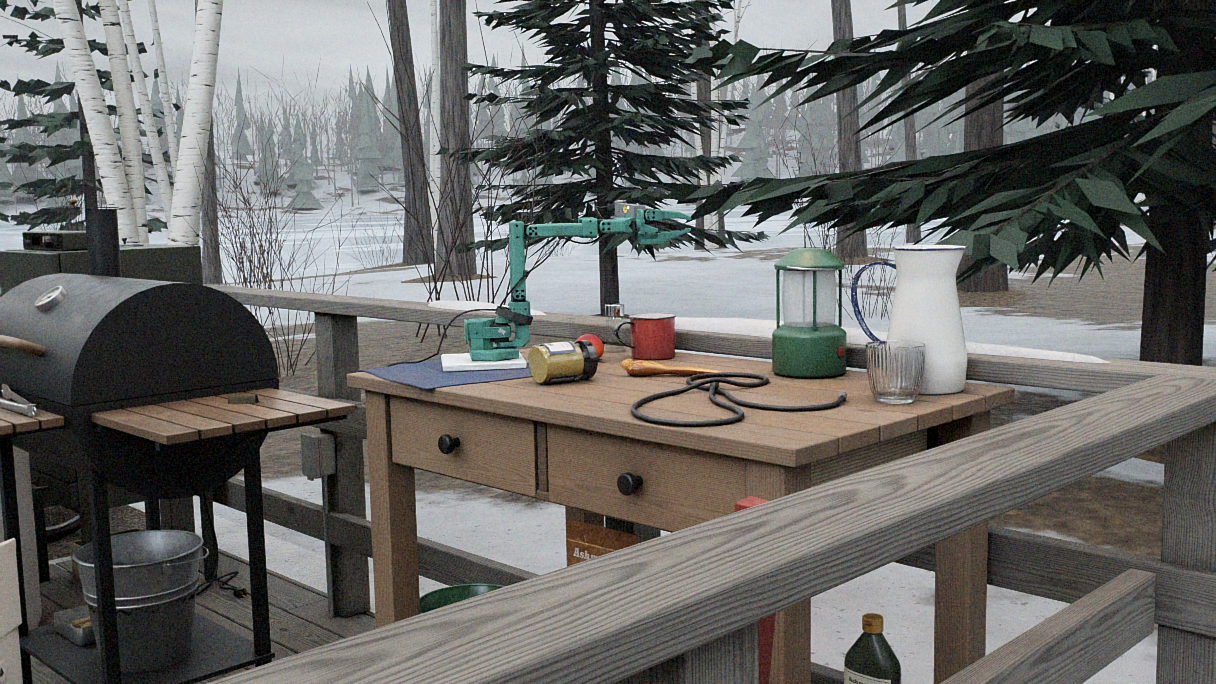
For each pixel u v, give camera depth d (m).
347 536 3.266
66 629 2.768
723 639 0.852
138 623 2.539
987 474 1.102
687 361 2.169
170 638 2.588
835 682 2.130
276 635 3.240
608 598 0.784
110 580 2.391
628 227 2.160
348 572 3.355
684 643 0.780
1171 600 1.692
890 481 1.083
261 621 2.642
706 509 1.558
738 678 0.868
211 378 2.485
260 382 2.567
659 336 2.186
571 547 2.356
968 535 1.811
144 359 2.380
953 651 1.850
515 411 1.777
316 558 3.944
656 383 1.923
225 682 0.659
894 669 1.863
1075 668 1.487
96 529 2.364
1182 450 1.680
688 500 1.579
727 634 0.855
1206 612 1.659
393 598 2.102
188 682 2.522
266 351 2.572
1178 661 1.714
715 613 0.801
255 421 2.193
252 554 2.624
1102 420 1.344
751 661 0.878
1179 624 1.687
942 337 1.751
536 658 0.688
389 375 2.061
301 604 3.486
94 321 2.327
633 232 2.179
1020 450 1.200
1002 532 1.878
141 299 2.366
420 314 2.909
